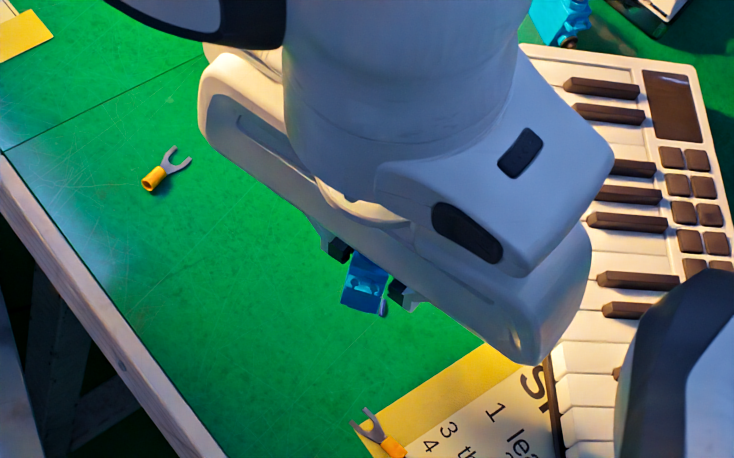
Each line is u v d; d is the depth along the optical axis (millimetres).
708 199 765
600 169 454
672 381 332
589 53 796
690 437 284
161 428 653
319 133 438
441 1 356
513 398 691
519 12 386
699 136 788
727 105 854
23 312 1472
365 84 402
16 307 1473
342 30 376
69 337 954
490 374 694
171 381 640
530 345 506
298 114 444
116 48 731
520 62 458
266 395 650
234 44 400
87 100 708
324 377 665
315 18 380
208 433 631
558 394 682
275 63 509
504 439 676
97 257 661
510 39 417
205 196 699
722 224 755
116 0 413
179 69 737
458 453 664
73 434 1246
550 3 816
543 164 446
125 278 660
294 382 658
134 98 717
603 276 707
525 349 512
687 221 747
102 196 680
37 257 678
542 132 450
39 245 665
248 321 668
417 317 699
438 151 432
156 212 685
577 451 653
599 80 778
